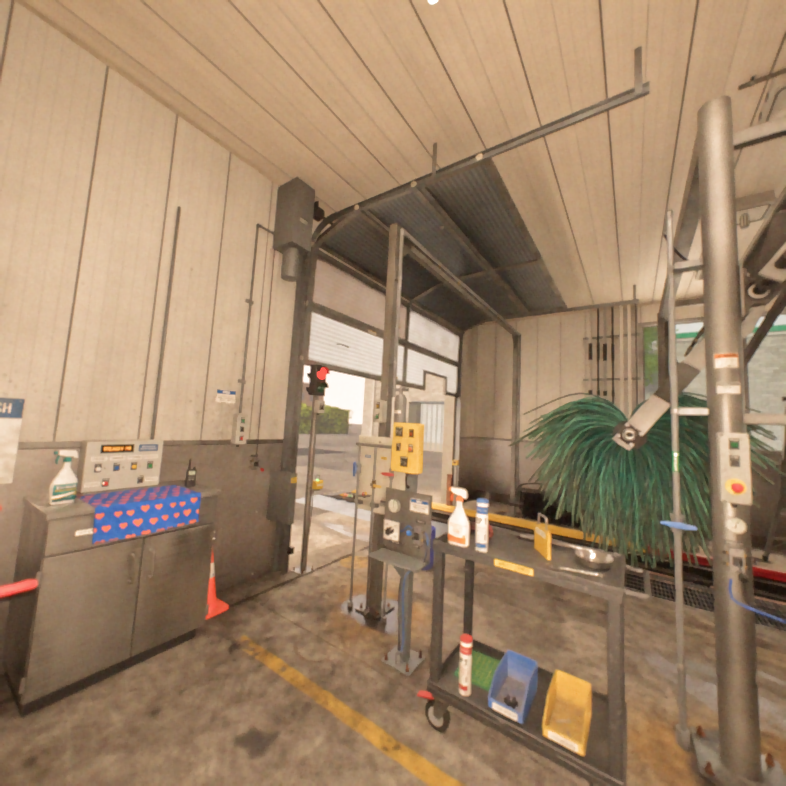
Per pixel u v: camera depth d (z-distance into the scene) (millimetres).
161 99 2446
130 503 1840
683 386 2161
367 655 2097
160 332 2428
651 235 3802
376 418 2680
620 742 1208
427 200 3019
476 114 2438
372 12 1862
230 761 1416
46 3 1901
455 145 2717
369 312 4282
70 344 2038
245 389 2957
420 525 2066
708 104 1755
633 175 2935
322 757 1452
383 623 2438
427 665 2037
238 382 2892
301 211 3101
